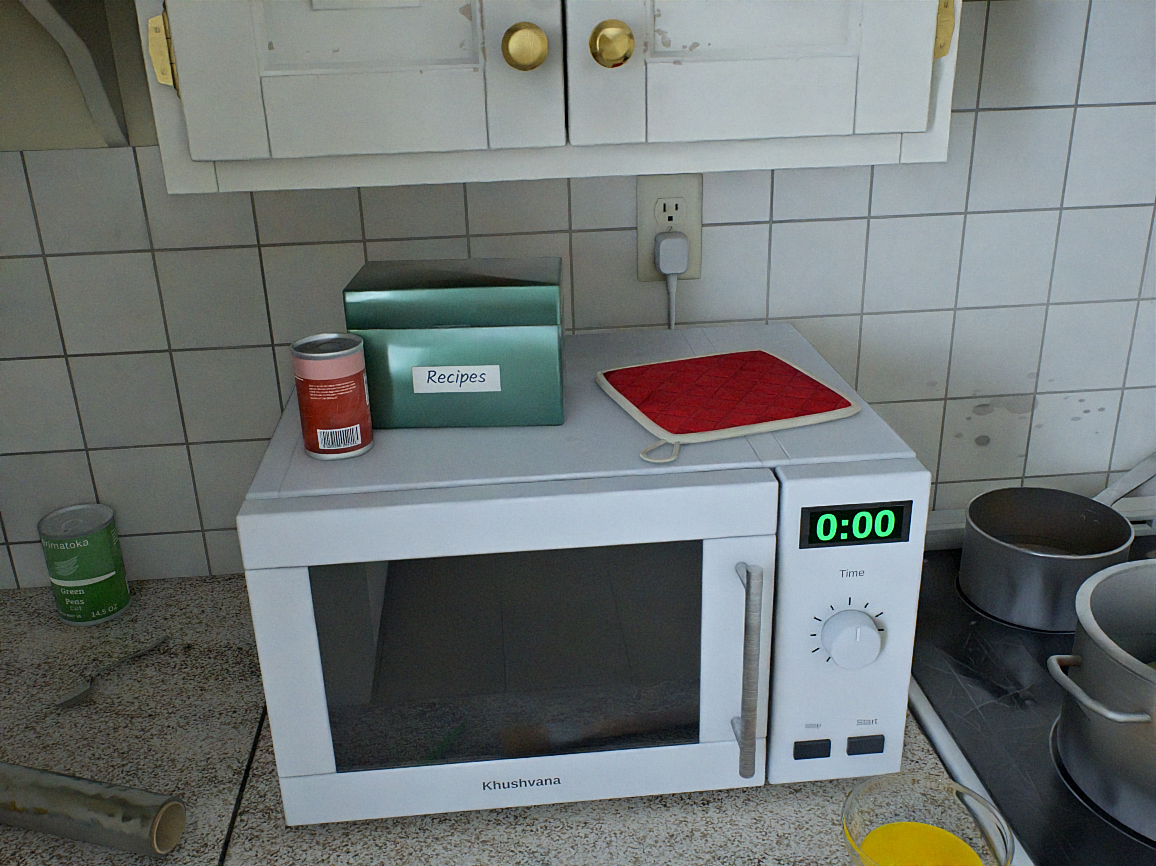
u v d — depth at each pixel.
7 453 1.184
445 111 0.781
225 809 0.897
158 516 1.228
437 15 0.761
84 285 1.123
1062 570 1.063
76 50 0.980
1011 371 1.256
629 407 0.900
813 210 1.163
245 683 1.061
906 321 1.221
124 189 1.091
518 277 0.867
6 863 0.847
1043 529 1.215
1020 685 1.012
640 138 0.801
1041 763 0.911
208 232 1.114
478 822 0.875
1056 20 1.111
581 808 0.887
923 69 0.800
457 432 0.878
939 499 1.312
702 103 0.795
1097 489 1.327
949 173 1.161
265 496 0.781
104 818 0.837
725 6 0.775
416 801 0.857
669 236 1.134
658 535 0.787
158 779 0.934
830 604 0.823
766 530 0.793
